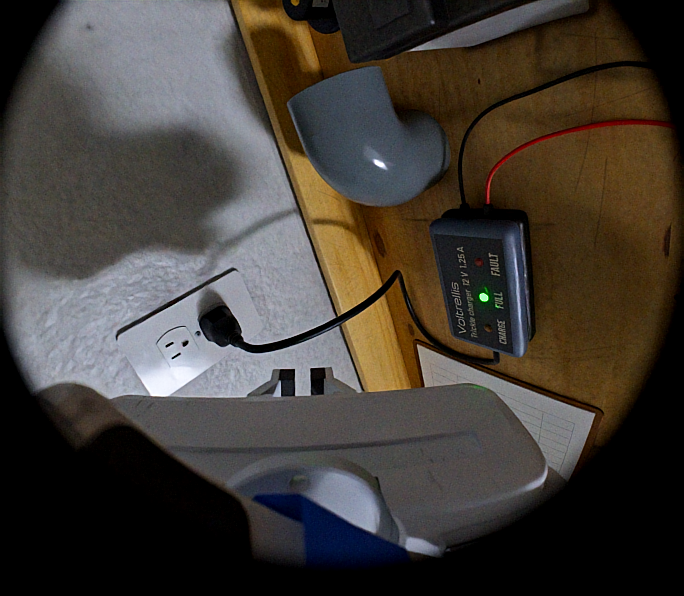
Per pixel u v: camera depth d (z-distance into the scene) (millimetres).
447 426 123
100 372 222
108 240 227
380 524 90
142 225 243
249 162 302
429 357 391
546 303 250
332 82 195
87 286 217
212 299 278
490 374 326
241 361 303
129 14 225
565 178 204
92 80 213
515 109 210
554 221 221
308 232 351
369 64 283
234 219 295
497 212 236
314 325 362
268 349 222
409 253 348
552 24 170
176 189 260
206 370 280
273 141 318
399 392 151
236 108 291
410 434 119
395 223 345
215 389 286
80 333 214
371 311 395
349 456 111
